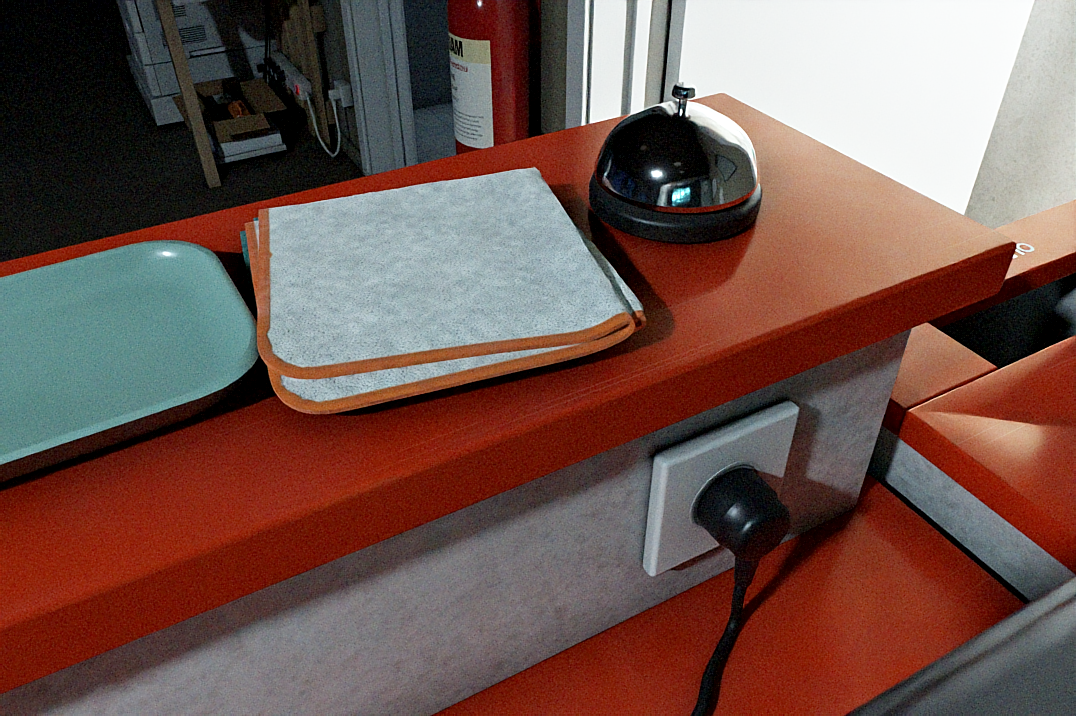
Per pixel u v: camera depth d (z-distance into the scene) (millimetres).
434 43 3232
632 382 334
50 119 3300
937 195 2068
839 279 389
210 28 3098
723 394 362
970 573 489
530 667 446
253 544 281
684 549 435
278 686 357
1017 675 75
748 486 406
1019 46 2098
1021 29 1882
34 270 367
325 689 373
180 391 323
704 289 383
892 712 76
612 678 440
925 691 78
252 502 287
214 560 277
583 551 411
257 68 3239
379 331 331
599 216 428
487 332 330
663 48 1551
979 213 2330
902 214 434
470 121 1624
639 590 456
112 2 4494
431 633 388
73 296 370
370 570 346
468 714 426
